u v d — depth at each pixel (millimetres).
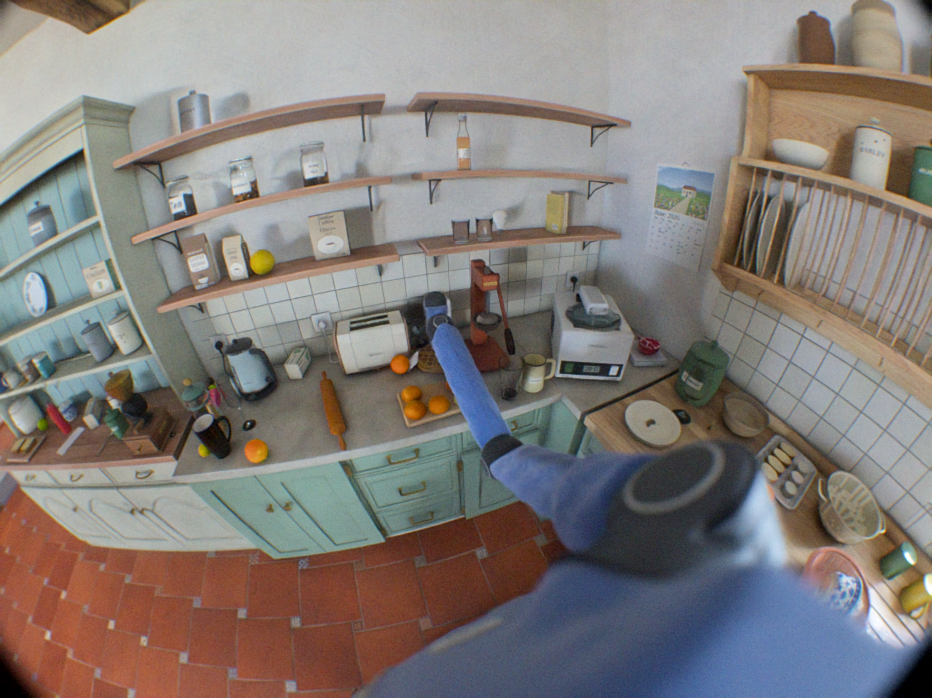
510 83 989
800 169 375
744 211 635
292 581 1048
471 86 958
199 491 733
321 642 808
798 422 599
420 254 1217
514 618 178
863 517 266
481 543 1298
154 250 795
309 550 1089
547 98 1060
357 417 947
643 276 1272
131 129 562
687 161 877
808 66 256
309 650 763
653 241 1161
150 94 537
